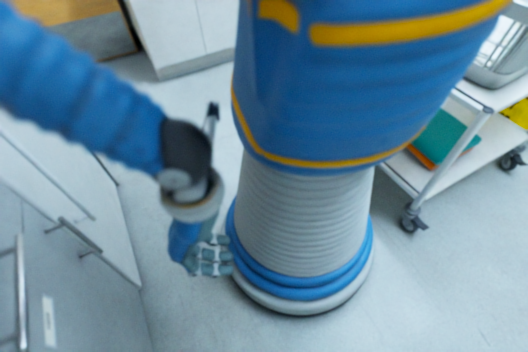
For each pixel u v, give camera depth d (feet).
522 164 4.437
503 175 4.711
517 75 2.746
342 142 1.449
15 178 1.987
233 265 3.589
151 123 0.982
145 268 4.024
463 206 4.420
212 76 6.396
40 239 1.924
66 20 5.965
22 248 1.448
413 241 4.130
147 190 4.749
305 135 1.408
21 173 2.087
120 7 6.631
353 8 0.931
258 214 2.630
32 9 5.637
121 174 4.948
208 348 3.465
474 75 2.798
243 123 1.806
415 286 3.791
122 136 0.925
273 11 1.111
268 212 2.521
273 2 1.089
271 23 1.153
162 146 1.025
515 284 3.784
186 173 1.067
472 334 3.483
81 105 0.842
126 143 0.932
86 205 3.027
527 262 3.936
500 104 2.660
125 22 6.412
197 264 1.871
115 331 2.428
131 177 4.906
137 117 0.933
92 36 6.335
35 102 0.792
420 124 1.548
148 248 4.185
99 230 3.081
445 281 3.819
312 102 1.227
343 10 0.935
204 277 3.925
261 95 1.410
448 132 3.986
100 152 0.954
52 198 2.370
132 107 0.924
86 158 3.748
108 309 2.466
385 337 3.479
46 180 2.407
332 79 1.126
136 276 3.673
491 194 4.523
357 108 1.259
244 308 3.692
